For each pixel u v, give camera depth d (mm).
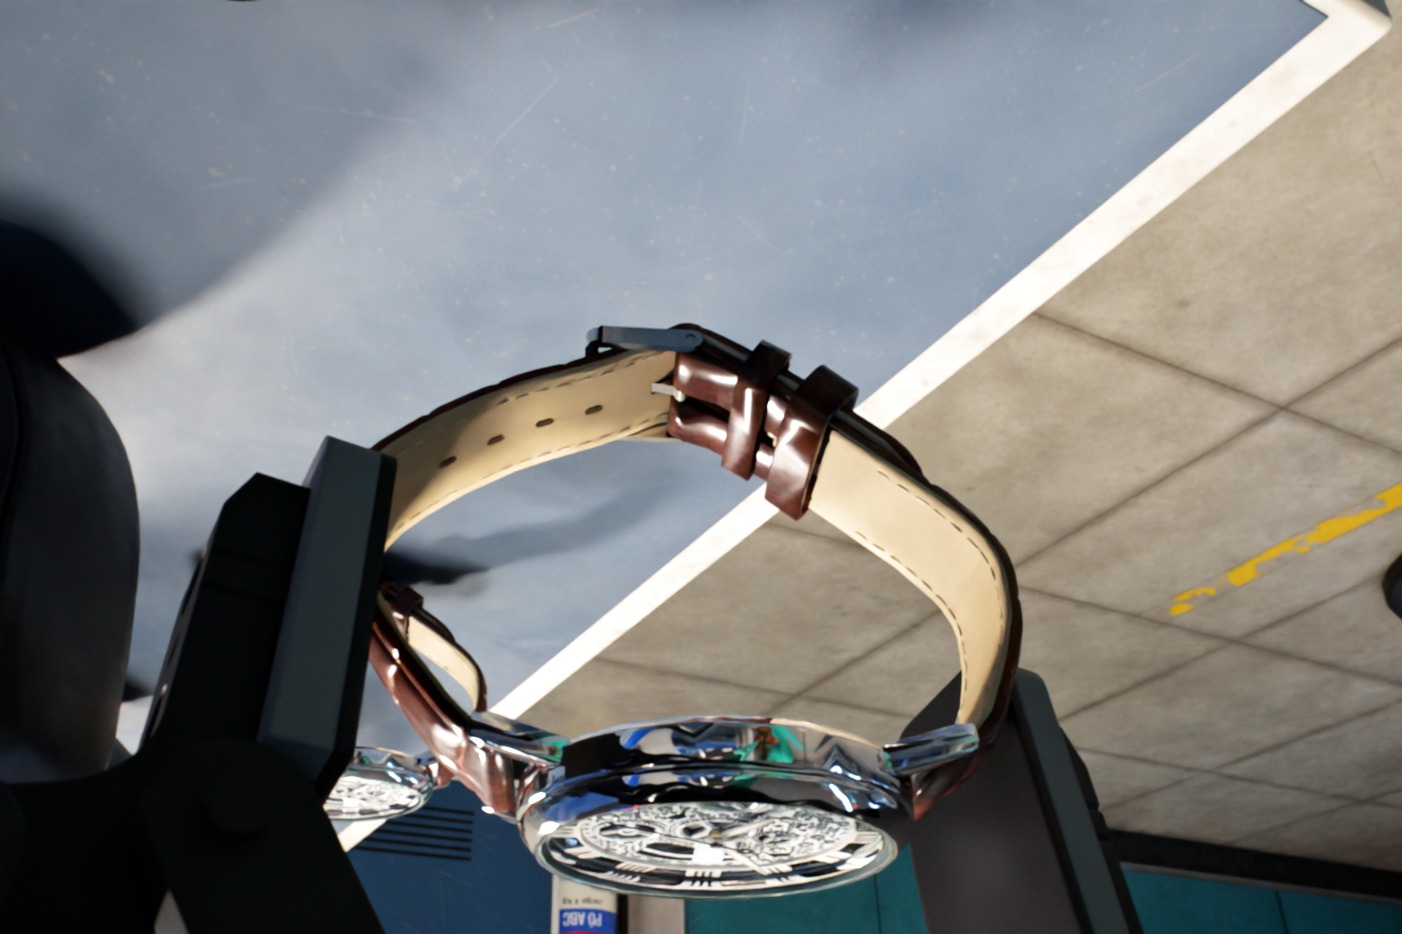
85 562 225
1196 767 2406
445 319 261
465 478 160
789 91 213
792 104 215
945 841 152
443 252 244
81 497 226
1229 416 1370
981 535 146
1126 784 2481
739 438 161
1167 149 228
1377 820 2773
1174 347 1259
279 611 112
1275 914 2802
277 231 237
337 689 104
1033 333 1231
